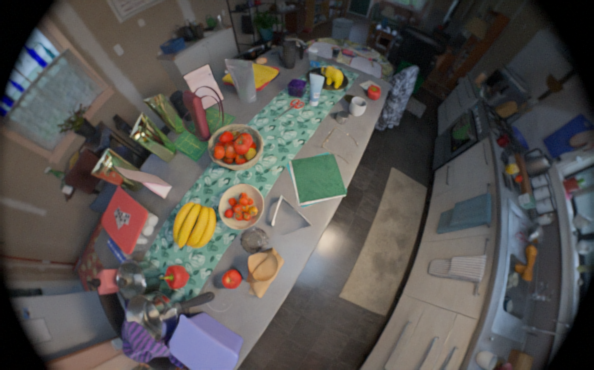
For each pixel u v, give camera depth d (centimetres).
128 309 29.1
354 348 104.1
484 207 66.4
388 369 65.3
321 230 55.0
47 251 71.0
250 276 44.5
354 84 84.6
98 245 47.9
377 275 127.9
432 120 202.0
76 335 37.7
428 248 108.4
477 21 96.9
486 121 86.7
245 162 59.3
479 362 26.6
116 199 47.8
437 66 270.6
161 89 156.5
